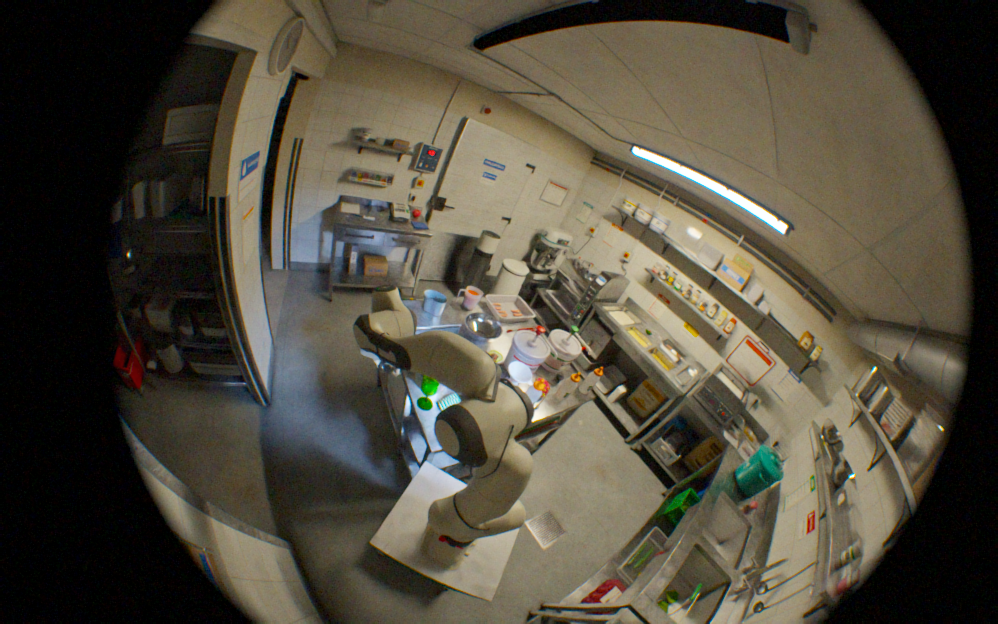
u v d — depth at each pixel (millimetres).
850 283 943
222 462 560
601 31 605
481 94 2339
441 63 1705
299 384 1433
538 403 1357
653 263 3074
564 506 1655
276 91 619
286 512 685
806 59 190
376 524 996
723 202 2028
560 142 3256
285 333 1661
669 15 313
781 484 1192
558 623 755
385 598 590
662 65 649
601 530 1534
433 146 2396
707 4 220
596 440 2395
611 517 1666
